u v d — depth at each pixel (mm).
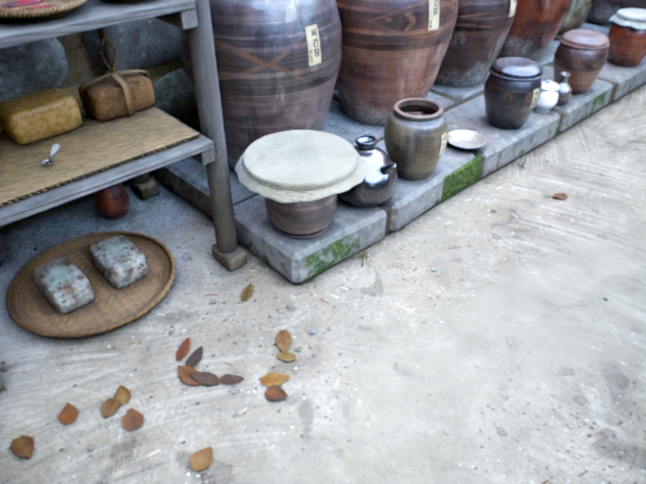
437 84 2659
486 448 1246
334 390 1374
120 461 1223
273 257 1698
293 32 1604
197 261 1780
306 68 1671
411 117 1798
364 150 1743
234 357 1460
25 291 1656
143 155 1390
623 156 2332
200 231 1911
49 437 1271
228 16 1571
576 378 1402
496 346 1488
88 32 1806
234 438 1268
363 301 1629
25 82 1742
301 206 1571
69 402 1348
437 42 2051
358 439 1265
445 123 1848
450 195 2065
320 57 1685
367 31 1974
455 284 1688
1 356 1465
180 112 2161
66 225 1942
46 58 1750
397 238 1876
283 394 1358
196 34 1339
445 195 2040
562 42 2465
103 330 1499
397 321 1564
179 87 2106
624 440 1261
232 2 1558
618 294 1651
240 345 1493
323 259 1694
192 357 1454
